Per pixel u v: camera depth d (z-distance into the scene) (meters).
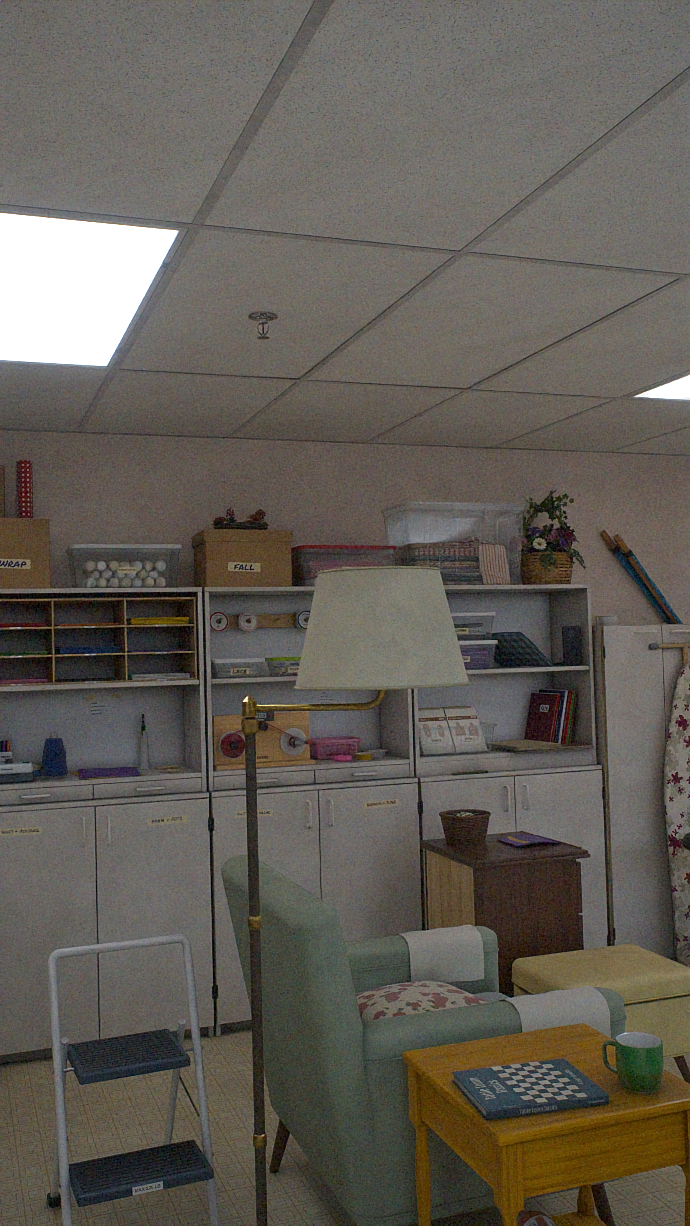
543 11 1.559
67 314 2.893
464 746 4.646
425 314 2.977
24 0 1.498
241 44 1.623
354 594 2.009
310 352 3.330
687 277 2.719
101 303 2.810
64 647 4.073
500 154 2.012
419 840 4.422
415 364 3.498
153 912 4.062
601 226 2.372
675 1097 2.071
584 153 2.013
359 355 3.375
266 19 1.560
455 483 4.962
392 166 2.049
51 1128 3.373
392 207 2.241
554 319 3.055
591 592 5.171
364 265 2.581
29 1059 3.948
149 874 4.063
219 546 4.278
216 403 3.965
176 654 4.498
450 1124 2.165
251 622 4.531
